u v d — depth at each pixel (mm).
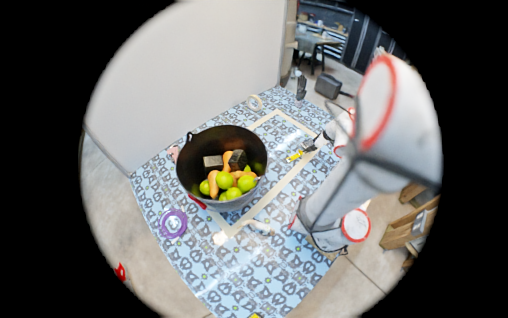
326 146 882
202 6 438
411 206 1355
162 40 446
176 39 489
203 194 683
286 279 504
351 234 399
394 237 976
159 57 494
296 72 2783
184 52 565
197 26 507
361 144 143
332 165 808
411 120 88
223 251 560
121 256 972
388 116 96
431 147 88
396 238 934
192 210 648
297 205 487
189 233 590
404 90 84
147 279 912
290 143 882
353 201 231
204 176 730
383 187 157
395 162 125
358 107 165
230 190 572
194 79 708
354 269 1046
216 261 535
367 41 2598
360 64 3195
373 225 1270
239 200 493
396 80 84
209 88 816
